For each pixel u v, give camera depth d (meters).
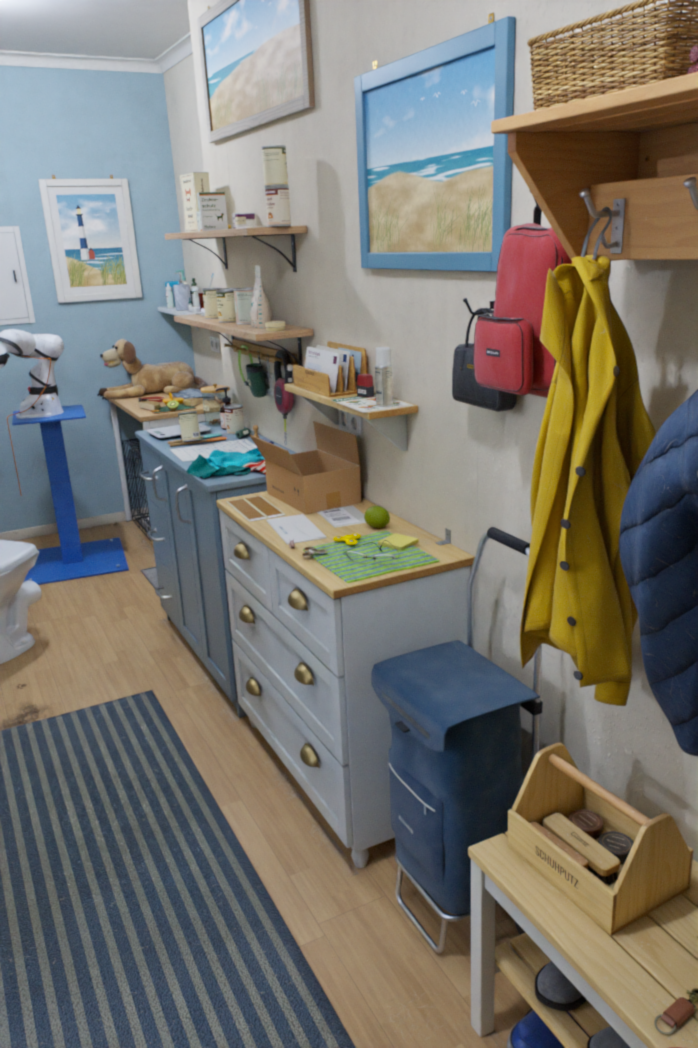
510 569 1.977
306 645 2.174
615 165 1.384
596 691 1.539
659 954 1.395
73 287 4.652
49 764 2.749
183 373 4.763
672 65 1.066
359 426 2.525
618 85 1.132
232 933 2.049
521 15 1.612
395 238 2.137
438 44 1.819
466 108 1.789
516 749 1.823
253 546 2.416
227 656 2.878
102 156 4.550
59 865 2.302
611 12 1.108
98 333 4.788
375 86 2.073
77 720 2.995
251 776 2.643
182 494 3.014
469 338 1.952
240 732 2.881
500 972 1.915
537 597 1.522
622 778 1.760
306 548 2.164
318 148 2.446
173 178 4.741
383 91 2.062
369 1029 1.795
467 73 1.765
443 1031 1.784
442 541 2.201
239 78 2.832
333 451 2.641
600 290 1.305
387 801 2.198
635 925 1.453
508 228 1.743
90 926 2.093
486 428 1.958
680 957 1.388
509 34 1.625
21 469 4.804
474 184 1.811
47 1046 1.792
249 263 3.101
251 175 2.928
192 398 4.450
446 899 1.892
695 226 1.208
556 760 1.609
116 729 2.927
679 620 1.255
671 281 1.410
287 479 2.533
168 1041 1.787
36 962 1.998
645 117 1.215
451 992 1.871
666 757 1.632
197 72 3.208
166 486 3.213
